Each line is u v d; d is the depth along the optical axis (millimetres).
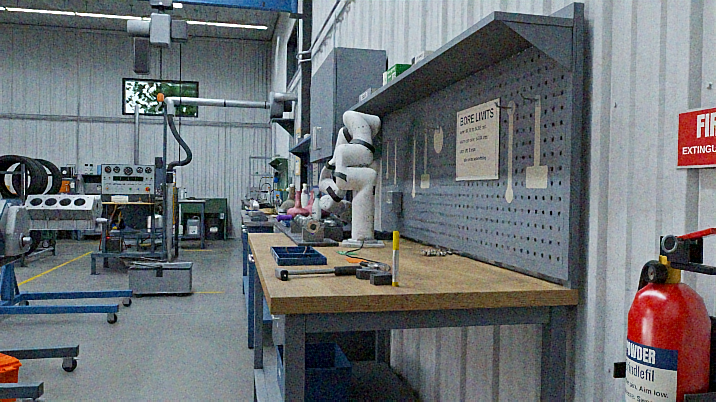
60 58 12031
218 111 12763
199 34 12522
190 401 3003
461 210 2038
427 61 1781
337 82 3120
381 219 3127
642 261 1208
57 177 8894
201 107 12688
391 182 2939
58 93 12046
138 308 5280
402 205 2744
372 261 1850
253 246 2295
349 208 2813
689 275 1069
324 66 3419
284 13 9766
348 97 3136
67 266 7941
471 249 1949
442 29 2342
